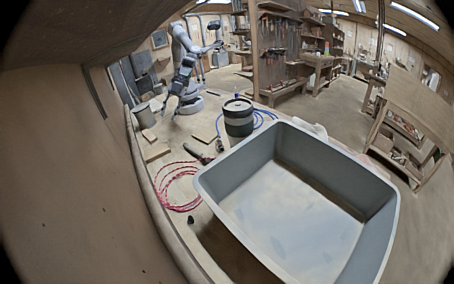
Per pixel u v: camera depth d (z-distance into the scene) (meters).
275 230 0.290
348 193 0.287
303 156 0.373
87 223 0.083
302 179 0.381
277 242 0.268
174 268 0.205
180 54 0.547
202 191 0.248
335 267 0.190
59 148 0.083
